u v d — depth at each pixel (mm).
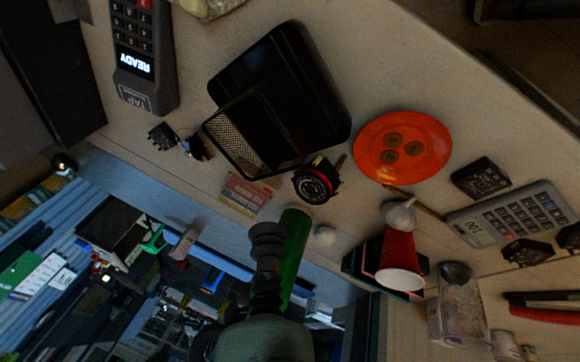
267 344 72
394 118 279
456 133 278
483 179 289
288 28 246
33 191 869
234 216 627
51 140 404
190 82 355
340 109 268
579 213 295
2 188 780
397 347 558
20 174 821
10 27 263
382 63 252
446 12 826
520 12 589
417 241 452
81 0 307
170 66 325
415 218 359
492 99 239
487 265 435
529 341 611
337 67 271
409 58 239
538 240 351
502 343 590
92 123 464
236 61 293
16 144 349
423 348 585
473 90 240
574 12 499
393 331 580
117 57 310
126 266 3465
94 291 3966
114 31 286
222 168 489
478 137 272
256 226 127
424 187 353
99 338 5499
